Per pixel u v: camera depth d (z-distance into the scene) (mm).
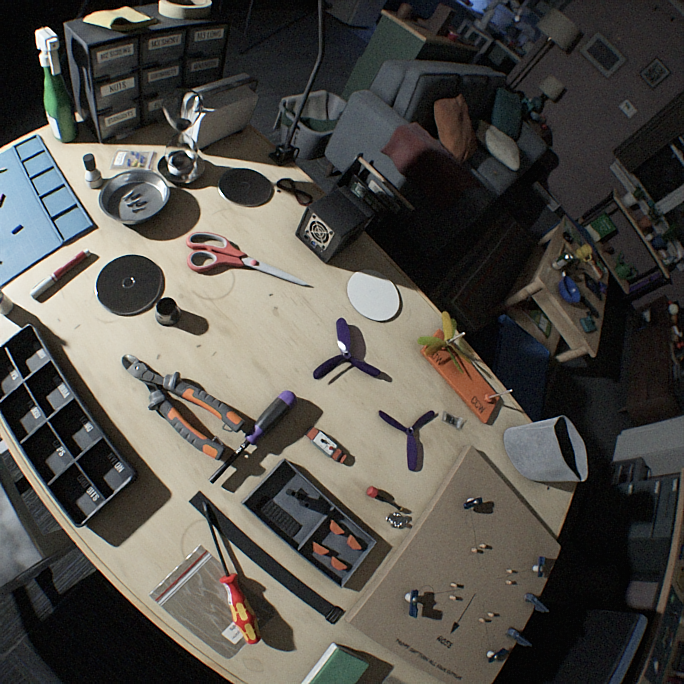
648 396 2042
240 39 2253
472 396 593
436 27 1471
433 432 544
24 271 367
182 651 822
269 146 642
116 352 396
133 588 299
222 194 547
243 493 400
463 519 486
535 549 518
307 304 539
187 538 351
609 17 1613
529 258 2272
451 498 492
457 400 588
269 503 405
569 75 2224
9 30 1347
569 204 3052
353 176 1565
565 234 1947
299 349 505
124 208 455
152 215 461
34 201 398
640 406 2092
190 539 352
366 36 3286
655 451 1767
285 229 576
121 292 421
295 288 541
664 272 2379
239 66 2070
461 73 1562
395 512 465
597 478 1959
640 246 2728
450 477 509
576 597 1527
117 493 318
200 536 358
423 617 400
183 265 478
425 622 398
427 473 512
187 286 469
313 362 507
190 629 305
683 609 878
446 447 544
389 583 405
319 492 424
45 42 270
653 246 2409
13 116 1199
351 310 568
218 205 540
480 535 487
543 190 3130
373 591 394
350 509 445
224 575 350
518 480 581
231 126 581
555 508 595
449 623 409
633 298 3085
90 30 320
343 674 325
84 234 426
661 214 2201
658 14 1309
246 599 334
